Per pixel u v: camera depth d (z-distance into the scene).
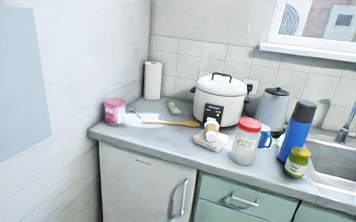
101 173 1.113
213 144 0.939
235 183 0.865
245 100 1.116
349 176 1.106
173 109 1.279
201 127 1.139
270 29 1.218
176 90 1.484
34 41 0.594
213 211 0.953
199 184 0.952
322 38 1.176
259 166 0.871
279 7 1.168
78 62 0.881
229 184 0.876
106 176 1.108
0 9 0.501
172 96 1.510
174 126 1.122
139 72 1.388
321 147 1.110
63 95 0.845
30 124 0.636
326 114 1.225
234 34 1.248
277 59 1.211
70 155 0.953
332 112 1.211
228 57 1.295
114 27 1.051
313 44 1.175
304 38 1.179
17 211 0.762
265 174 0.828
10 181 0.713
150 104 1.367
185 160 0.885
